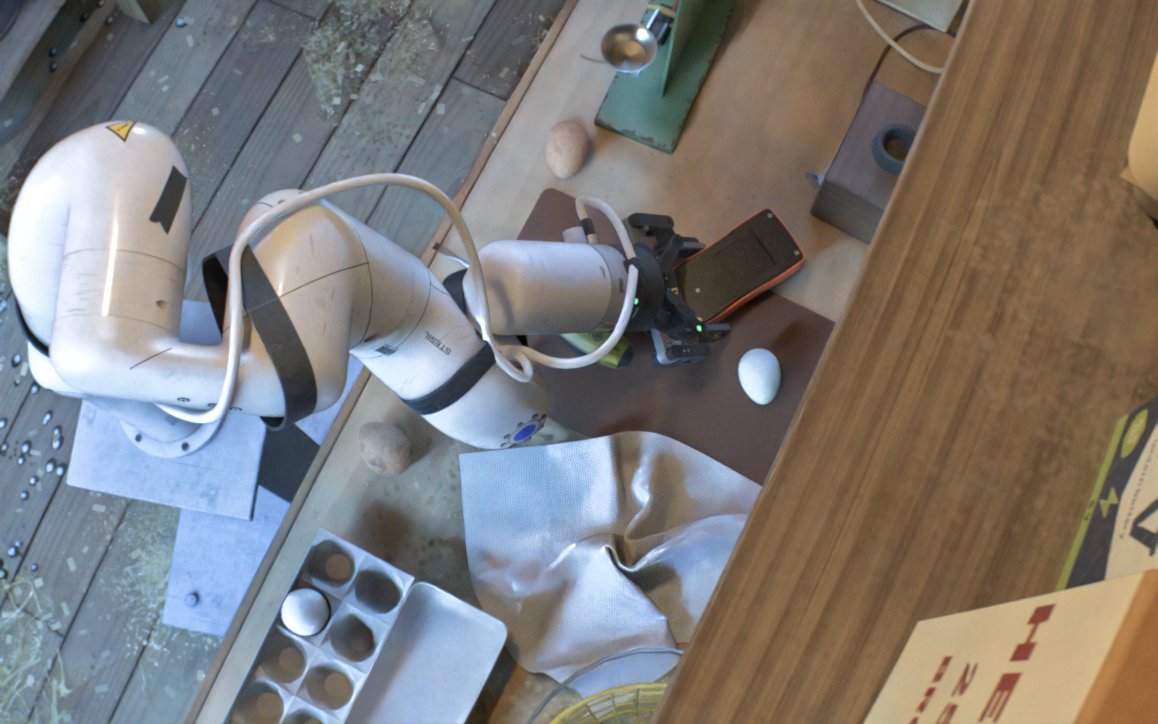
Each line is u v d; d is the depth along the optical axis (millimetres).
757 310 1217
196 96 2259
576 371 1205
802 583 368
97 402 1076
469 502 1175
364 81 2263
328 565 1163
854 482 375
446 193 2196
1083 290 389
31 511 2065
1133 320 387
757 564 370
